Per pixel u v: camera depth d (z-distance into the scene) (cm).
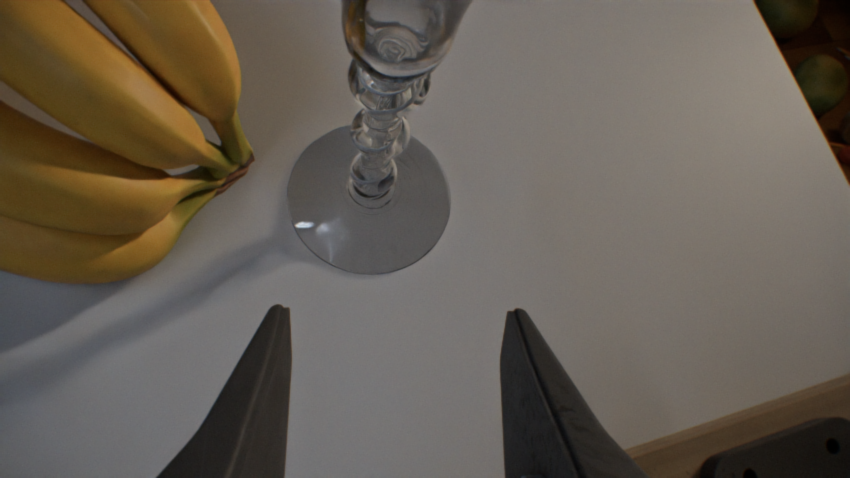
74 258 22.0
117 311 24.2
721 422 24.7
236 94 22.1
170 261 25.2
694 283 28.4
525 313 9.9
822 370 27.8
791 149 31.8
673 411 26.2
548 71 31.2
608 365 26.4
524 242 27.8
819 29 157.2
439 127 29.2
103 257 22.4
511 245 27.7
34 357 23.2
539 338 9.3
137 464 22.5
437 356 25.5
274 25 29.7
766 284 28.9
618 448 7.4
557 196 28.8
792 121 32.5
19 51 18.3
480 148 29.1
